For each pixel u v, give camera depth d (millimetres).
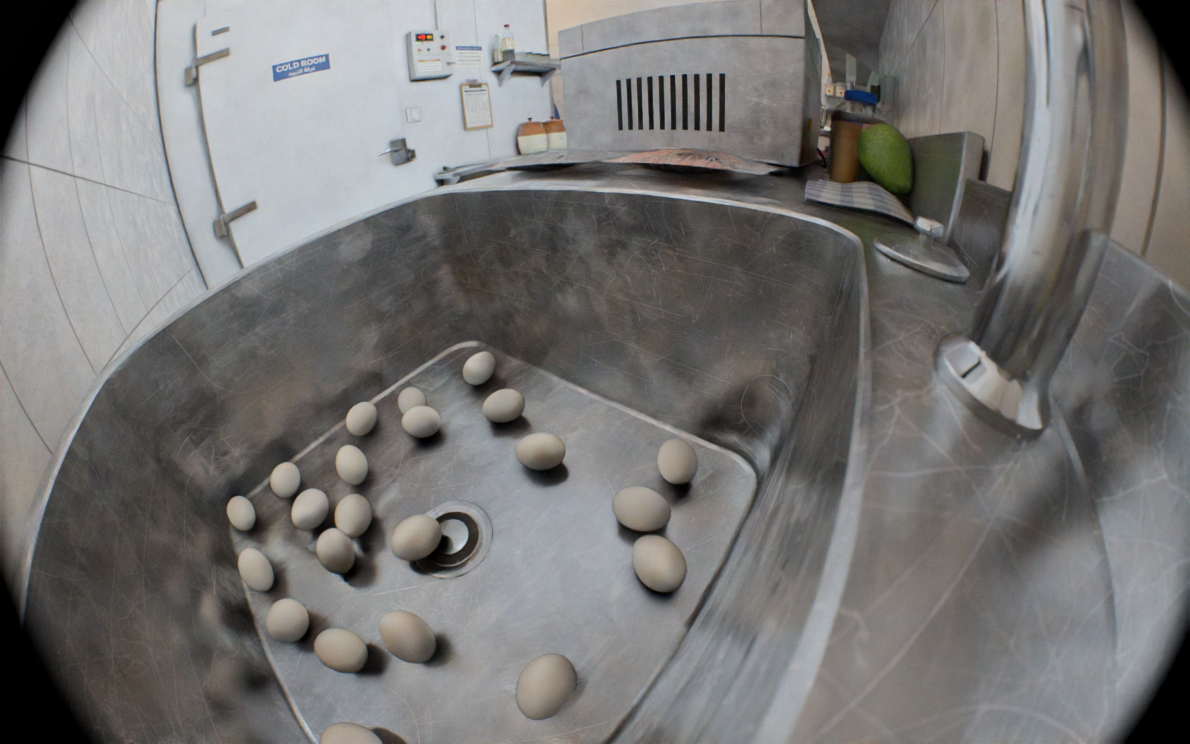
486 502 347
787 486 143
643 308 363
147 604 68
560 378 505
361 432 408
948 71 185
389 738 146
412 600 254
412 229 467
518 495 354
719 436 384
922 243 153
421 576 275
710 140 507
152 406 191
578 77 560
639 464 381
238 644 142
